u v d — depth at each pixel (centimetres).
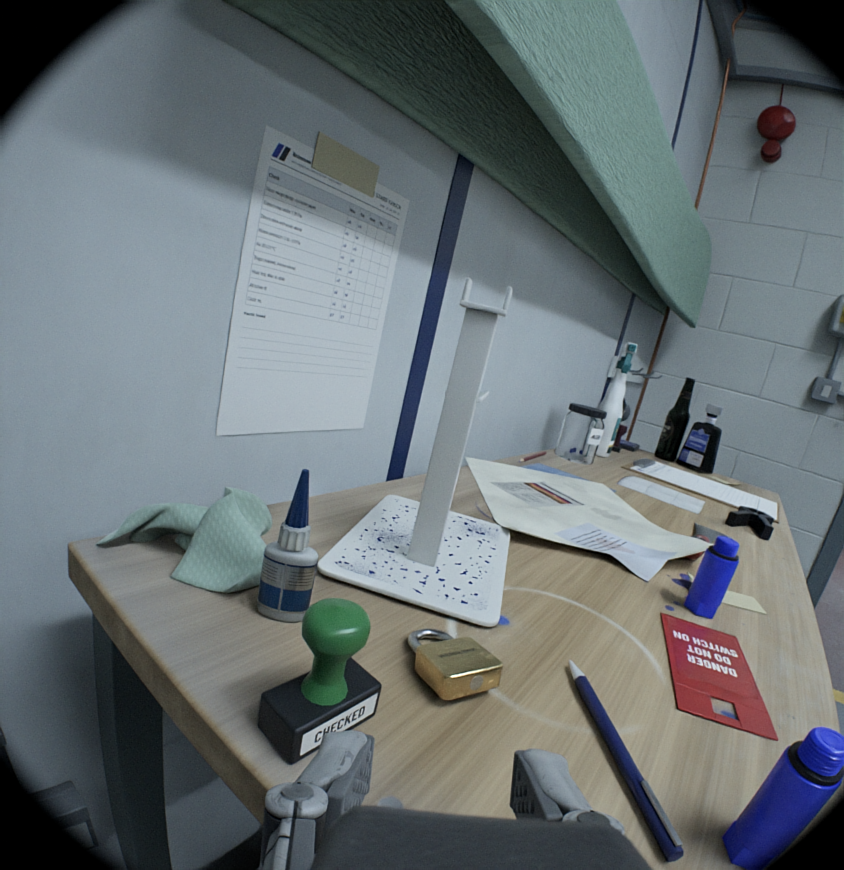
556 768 10.7
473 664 25.6
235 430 47.6
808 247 163.0
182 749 54.3
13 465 32.1
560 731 24.6
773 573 56.4
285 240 45.2
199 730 20.8
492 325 33.8
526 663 29.9
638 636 35.9
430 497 37.1
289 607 28.2
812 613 46.4
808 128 157.1
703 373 188.6
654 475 99.3
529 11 41.3
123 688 32.3
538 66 45.2
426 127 54.1
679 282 143.0
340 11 38.3
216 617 27.4
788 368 170.7
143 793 36.2
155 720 35.4
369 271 55.3
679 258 135.4
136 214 33.9
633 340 162.6
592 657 32.0
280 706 19.6
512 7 39.0
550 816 8.5
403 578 35.5
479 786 20.2
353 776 9.6
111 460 38.4
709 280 184.6
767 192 169.1
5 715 35.1
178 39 31.0
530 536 51.5
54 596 37.2
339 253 51.0
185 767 55.5
